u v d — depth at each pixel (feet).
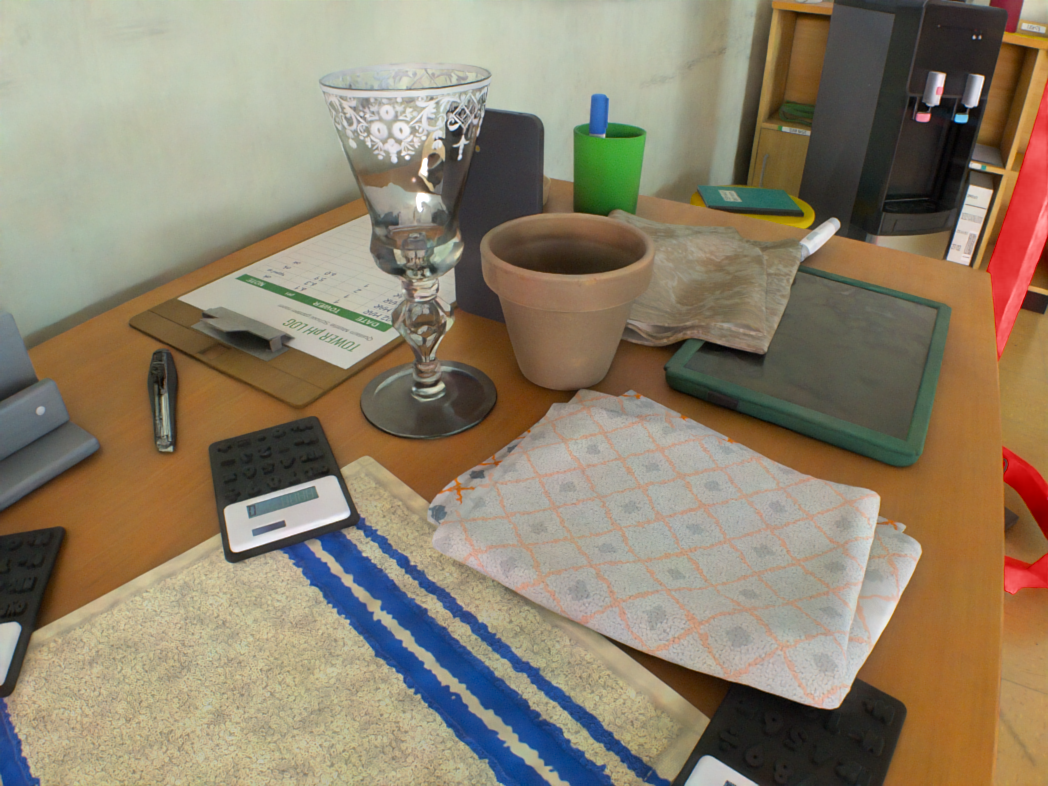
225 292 1.958
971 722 0.876
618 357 1.700
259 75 2.272
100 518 1.198
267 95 2.330
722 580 1.045
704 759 0.814
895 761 0.837
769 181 8.400
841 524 1.143
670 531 1.141
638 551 1.097
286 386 1.556
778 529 1.144
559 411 1.443
